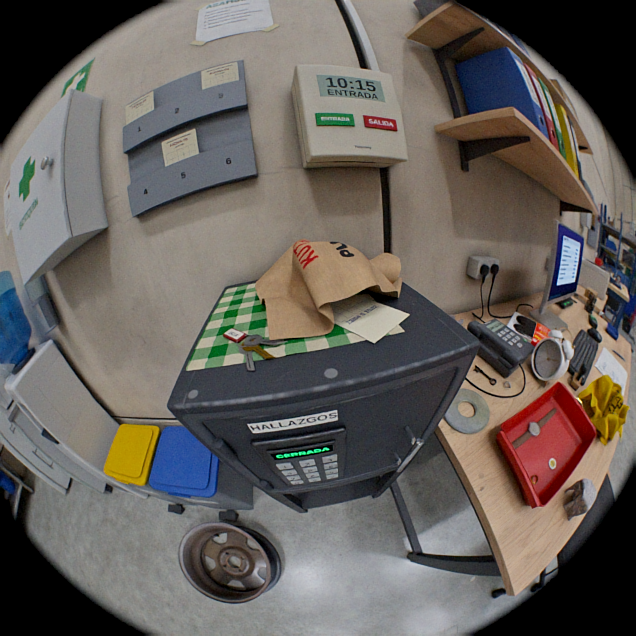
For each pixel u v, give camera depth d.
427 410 0.257
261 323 0.298
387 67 0.207
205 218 0.397
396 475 0.467
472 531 0.370
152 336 0.525
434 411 0.265
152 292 0.459
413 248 0.505
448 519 0.484
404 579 0.286
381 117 0.237
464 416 0.310
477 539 0.318
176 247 0.416
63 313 0.400
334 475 0.313
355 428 0.241
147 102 0.171
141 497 0.604
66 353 0.480
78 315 0.425
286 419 0.206
